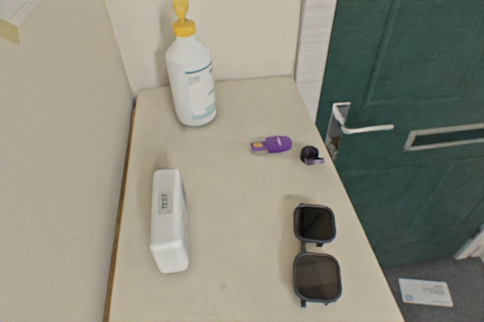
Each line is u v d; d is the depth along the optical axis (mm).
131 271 393
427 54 721
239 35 627
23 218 250
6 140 240
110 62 541
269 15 608
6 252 225
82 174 374
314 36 636
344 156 931
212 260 403
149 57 631
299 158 524
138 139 558
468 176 1103
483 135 977
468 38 707
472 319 1410
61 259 302
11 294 224
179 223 367
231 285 381
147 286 380
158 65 646
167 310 361
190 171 506
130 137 599
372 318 353
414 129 895
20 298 234
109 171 474
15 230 238
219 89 660
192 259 404
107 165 468
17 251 237
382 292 373
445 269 1574
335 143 879
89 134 411
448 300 1467
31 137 275
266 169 508
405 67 737
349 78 740
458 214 1291
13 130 250
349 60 706
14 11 266
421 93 804
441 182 1107
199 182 491
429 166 1031
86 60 429
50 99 317
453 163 1038
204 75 515
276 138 543
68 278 310
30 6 292
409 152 964
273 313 358
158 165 515
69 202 333
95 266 380
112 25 577
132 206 460
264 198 469
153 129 576
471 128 925
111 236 449
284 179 494
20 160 255
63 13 369
